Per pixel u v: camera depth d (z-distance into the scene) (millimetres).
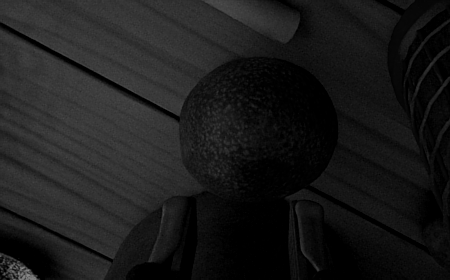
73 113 396
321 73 370
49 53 382
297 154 306
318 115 308
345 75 369
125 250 396
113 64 380
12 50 383
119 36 373
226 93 307
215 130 308
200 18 363
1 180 422
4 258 439
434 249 375
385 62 363
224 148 306
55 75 387
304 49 365
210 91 315
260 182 311
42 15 372
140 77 382
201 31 366
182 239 257
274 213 386
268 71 312
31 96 394
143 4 363
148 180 411
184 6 361
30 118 401
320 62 367
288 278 337
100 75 390
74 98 392
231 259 340
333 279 237
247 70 313
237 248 349
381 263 420
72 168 413
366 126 381
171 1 361
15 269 444
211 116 309
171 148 400
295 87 309
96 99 391
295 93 307
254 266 337
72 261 445
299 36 362
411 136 381
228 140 304
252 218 377
